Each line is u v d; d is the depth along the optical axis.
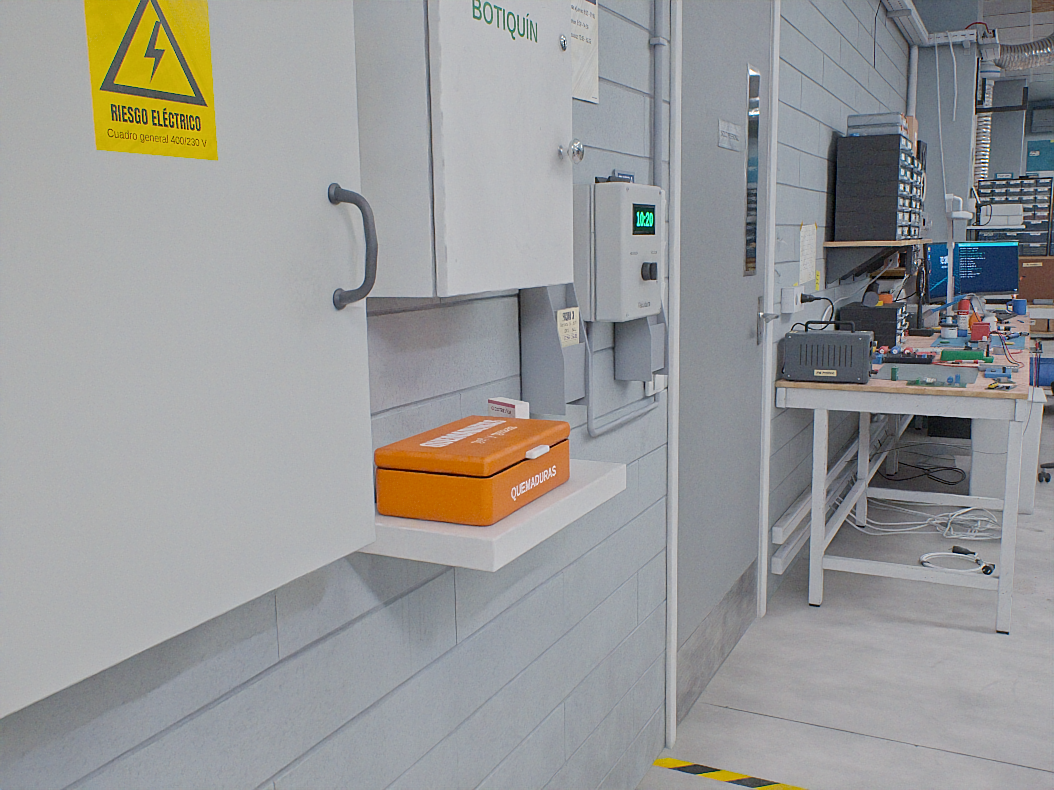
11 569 0.665
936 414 3.166
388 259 1.168
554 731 1.870
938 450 5.154
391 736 1.368
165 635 0.791
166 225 0.767
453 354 1.459
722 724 2.615
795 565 3.870
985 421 4.520
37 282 0.670
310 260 0.924
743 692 2.797
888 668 2.937
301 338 0.919
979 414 3.110
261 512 0.884
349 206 0.972
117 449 0.738
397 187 1.147
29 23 0.654
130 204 0.736
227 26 0.813
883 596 3.523
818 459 3.350
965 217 4.326
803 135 3.552
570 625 1.909
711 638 2.832
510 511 1.217
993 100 11.522
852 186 3.943
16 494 0.665
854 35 4.388
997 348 4.005
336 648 1.245
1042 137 13.310
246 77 0.835
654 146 2.146
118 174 0.724
